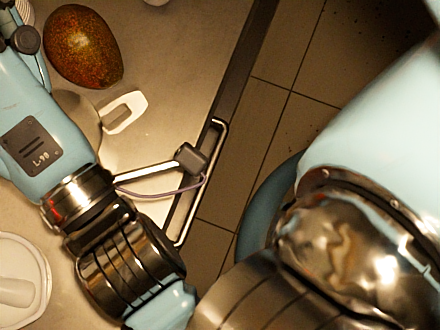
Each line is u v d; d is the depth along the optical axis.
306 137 1.590
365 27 1.625
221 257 1.556
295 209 0.352
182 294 0.576
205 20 0.804
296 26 1.634
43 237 0.773
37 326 0.757
